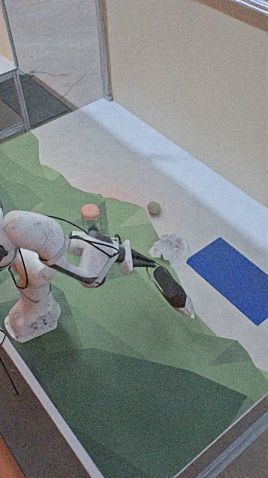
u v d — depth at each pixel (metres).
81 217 2.253
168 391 1.669
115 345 1.796
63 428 1.599
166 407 1.631
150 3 2.206
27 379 1.721
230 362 1.733
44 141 2.660
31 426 2.473
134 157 2.537
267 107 1.941
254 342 1.783
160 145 2.597
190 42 2.118
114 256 1.615
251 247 2.091
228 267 2.018
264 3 1.700
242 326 1.830
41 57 5.090
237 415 1.604
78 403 1.652
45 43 5.300
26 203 2.331
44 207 2.308
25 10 5.902
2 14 3.322
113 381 1.701
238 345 1.777
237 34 1.882
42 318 1.807
